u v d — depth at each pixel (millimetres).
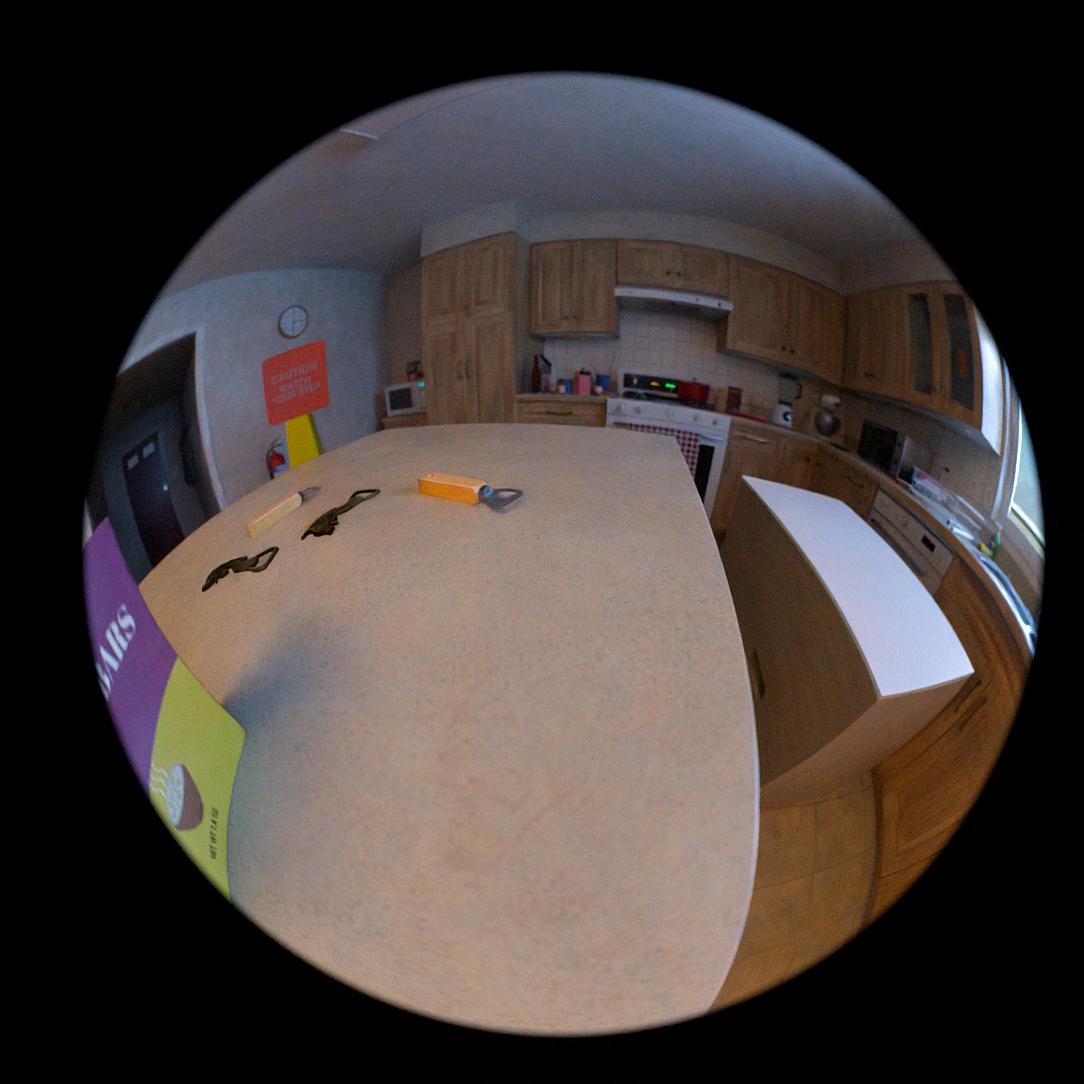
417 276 1815
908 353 498
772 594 654
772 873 368
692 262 1193
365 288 1645
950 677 162
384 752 93
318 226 512
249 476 1297
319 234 604
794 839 447
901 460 760
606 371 2074
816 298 987
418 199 709
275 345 1109
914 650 251
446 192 719
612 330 1638
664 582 193
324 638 140
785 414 1437
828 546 547
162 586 134
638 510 286
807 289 981
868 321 725
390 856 55
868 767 366
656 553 223
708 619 164
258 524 244
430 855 60
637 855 65
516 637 154
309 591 173
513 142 349
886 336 622
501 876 58
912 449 695
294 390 621
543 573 201
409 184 520
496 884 55
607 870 61
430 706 116
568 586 190
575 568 206
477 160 462
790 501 776
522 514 274
